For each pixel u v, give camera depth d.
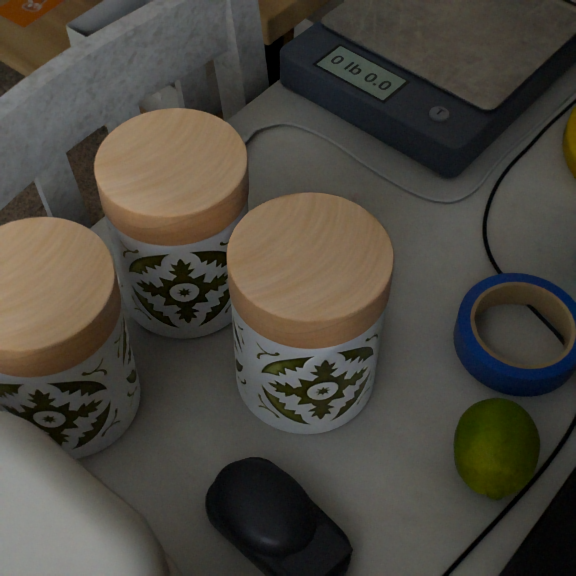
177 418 0.653
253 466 0.596
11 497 0.327
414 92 0.804
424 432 0.647
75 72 0.713
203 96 0.857
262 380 0.606
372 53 0.837
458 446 0.597
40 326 0.531
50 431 0.600
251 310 0.550
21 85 0.692
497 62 0.823
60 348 0.529
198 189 0.596
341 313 0.537
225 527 0.581
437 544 0.597
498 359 0.655
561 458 0.634
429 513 0.610
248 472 0.591
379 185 0.791
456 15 0.865
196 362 0.682
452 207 0.776
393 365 0.681
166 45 0.773
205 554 0.592
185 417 0.654
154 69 0.781
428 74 0.812
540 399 0.663
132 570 0.319
